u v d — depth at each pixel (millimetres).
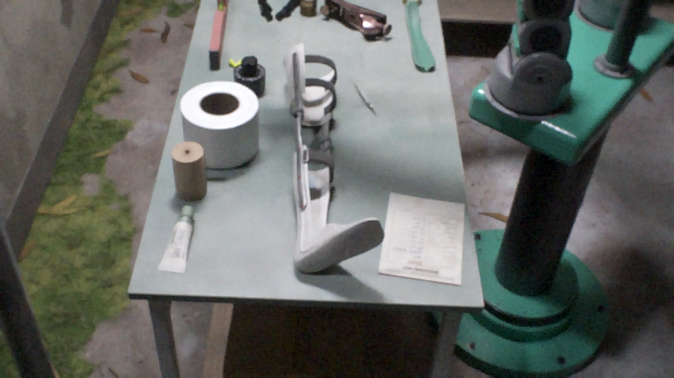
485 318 2234
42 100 2569
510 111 1621
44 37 2563
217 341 2022
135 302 2320
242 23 1999
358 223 1325
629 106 3122
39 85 2536
